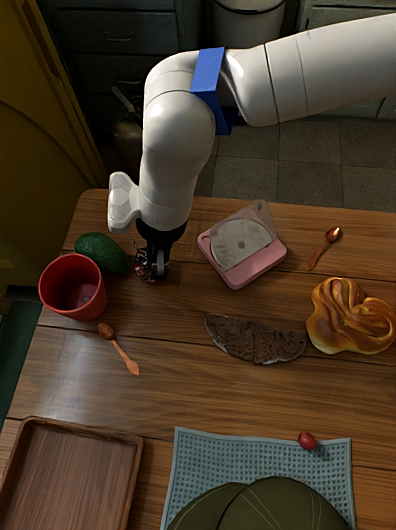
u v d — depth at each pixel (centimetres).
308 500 49.2
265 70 31.2
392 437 58.0
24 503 55.1
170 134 32.9
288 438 58.5
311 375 62.8
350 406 60.3
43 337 67.4
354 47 29.3
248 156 182.9
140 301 69.9
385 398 60.7
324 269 71.6
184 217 49.3
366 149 182.6
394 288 69.3
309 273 71.5
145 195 45.3
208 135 34.2
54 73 110.9
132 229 77.2
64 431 59.3
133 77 147.1
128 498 52.9
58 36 137.3
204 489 55.7
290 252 73.5
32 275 121.3
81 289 70.7
